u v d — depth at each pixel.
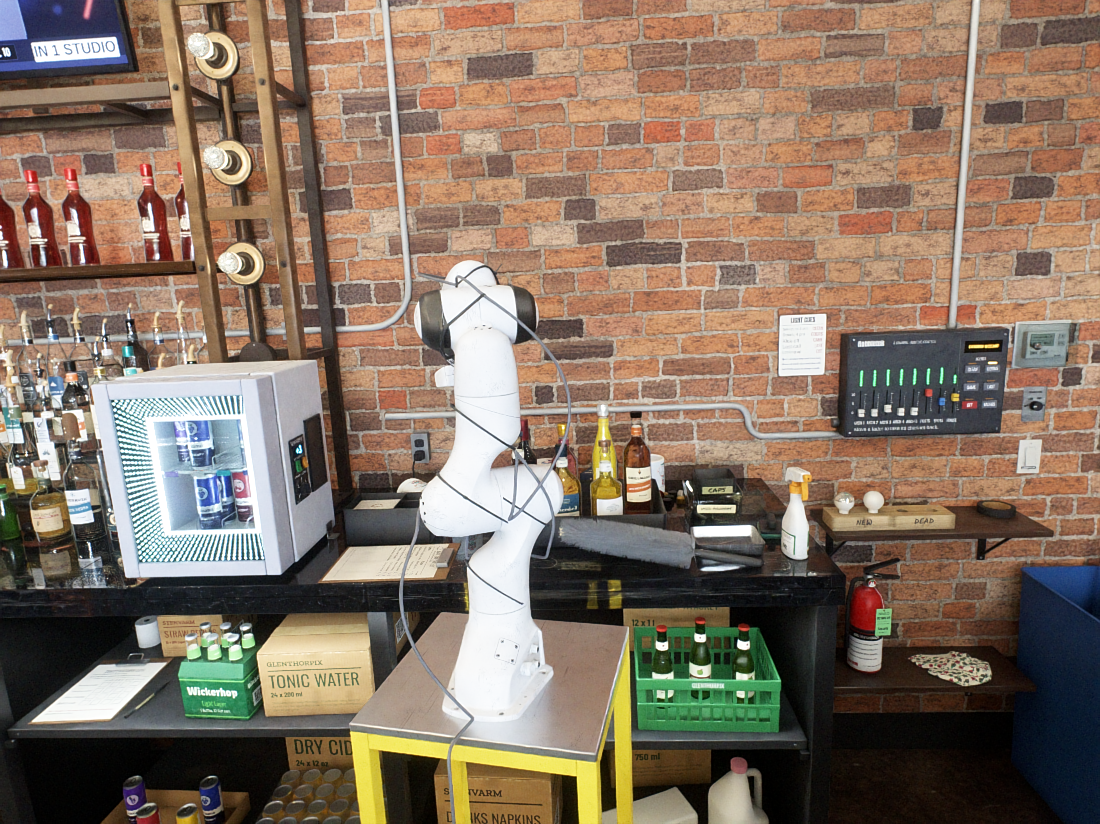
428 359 2.327
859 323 2.226
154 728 1.811
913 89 2.077
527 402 2.339
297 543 1.749
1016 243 2.151
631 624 2.137
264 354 2.062
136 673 2.074
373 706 1.169
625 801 1.454
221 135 2.213
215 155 1.848
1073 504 2.310
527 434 1.978
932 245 2.165
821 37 2.061
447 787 1.892
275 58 2.156
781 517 1.955
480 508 1.133
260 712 1.860
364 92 2.162
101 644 2.325
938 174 2.122
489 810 1.893
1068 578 2.307
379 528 1.870
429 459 2.365
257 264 2.005
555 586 1.611
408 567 1.710
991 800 2.266
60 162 2.258
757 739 1.724
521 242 2.231
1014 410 2.257
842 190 2.146
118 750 2.390
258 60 1.849
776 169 2.144
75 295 2.347
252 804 2.216
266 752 2.465
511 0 2.086
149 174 2.024
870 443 2.305
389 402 2.365
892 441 2.299
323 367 2.352
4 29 1.871
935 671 2.274
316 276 2.223
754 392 2.290
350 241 2.260
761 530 1.810
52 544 1.996
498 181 2.196
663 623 2.125
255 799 2.238
